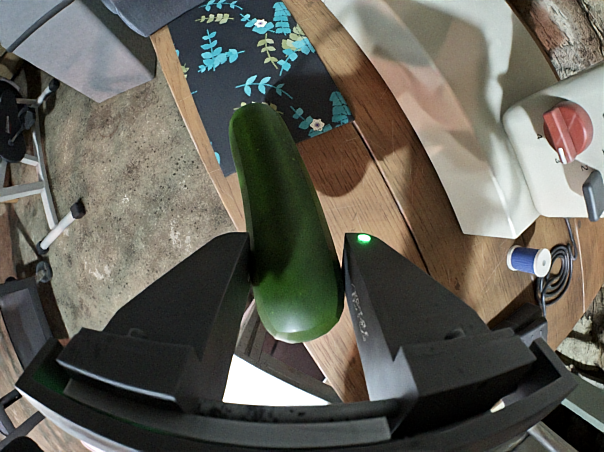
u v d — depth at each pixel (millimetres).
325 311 96
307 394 312
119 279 937
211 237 950
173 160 931
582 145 73
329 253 110
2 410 301
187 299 68
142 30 180
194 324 59
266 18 200
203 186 941
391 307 68
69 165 901
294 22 202
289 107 205
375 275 83
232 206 210
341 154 212
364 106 211
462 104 139
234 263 88
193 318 61
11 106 587
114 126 908
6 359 898
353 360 220
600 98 55
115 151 914
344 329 218
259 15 200
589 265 235
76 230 917
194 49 198
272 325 98
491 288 224
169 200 936
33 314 727
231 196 209
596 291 240
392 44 161
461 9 137
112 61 662
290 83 204
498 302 226
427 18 136
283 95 205
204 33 198
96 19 438
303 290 97
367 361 70
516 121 122
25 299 722
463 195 188
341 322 218
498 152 142
